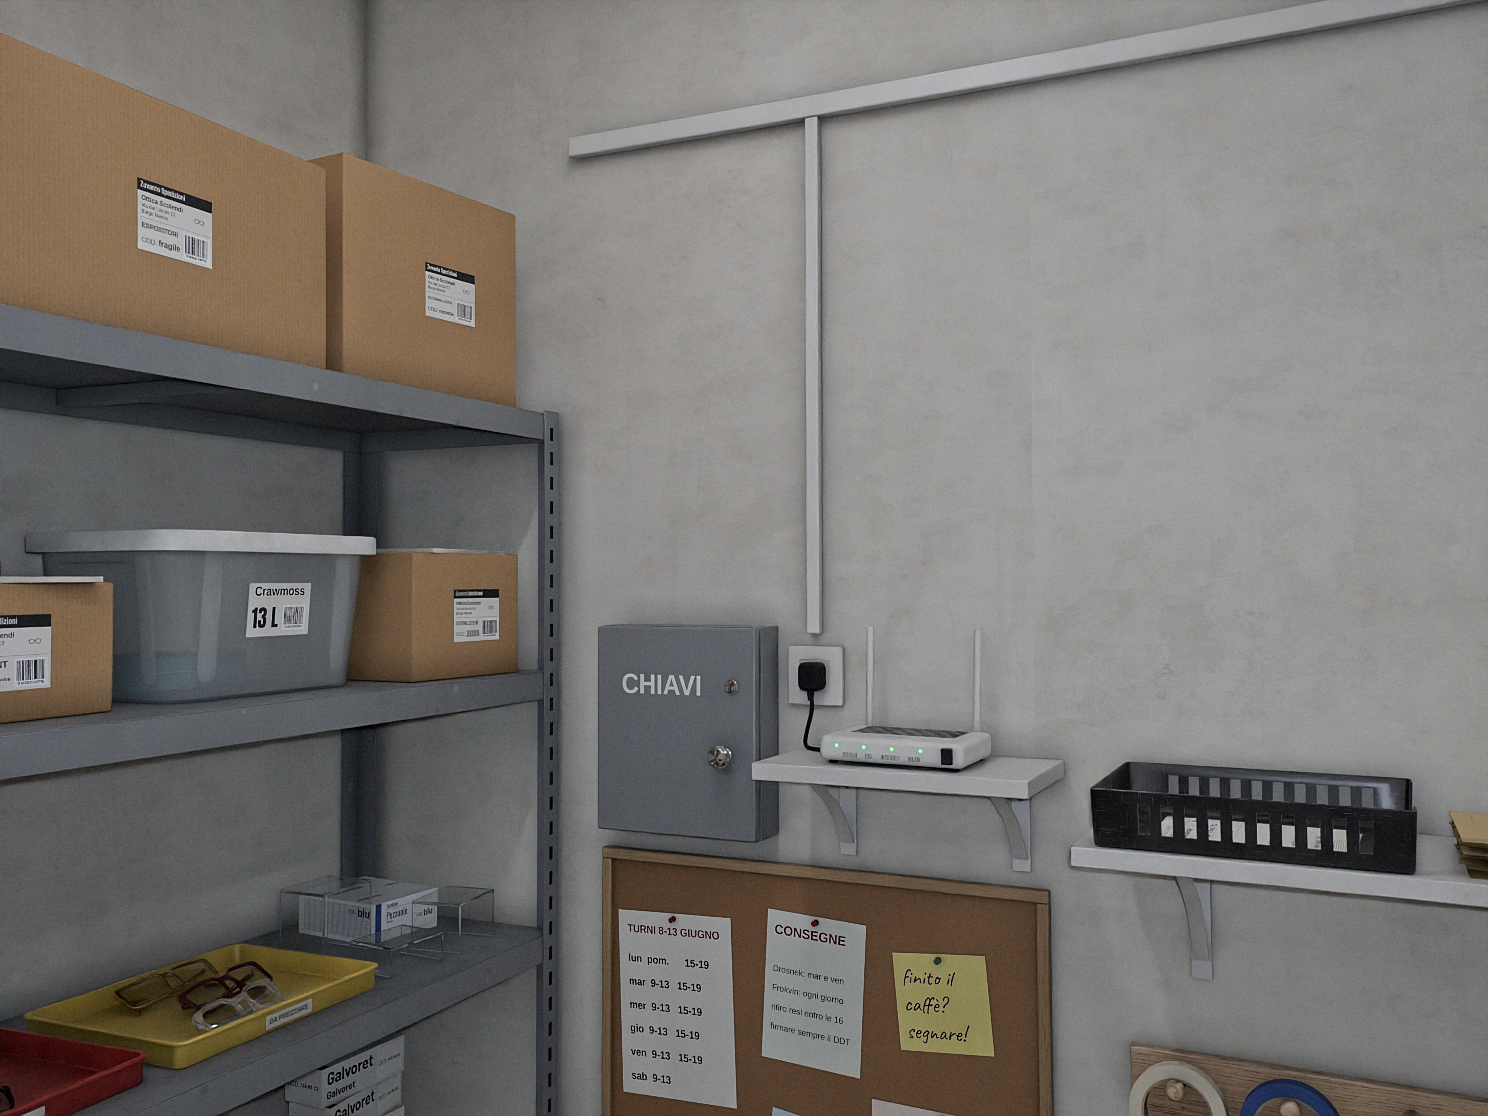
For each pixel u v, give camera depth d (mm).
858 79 1873
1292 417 1617
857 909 1837
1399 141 1575
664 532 1995
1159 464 1683
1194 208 1672
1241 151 1650
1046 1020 1714
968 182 1800
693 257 1983
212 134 1493
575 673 2059
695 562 1971
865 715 1849
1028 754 1748
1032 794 1564
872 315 1856
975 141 1797
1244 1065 1609
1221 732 1645
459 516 2162
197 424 1921
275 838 2054
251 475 2019
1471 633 1531
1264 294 1634
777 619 1910
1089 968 1709
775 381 1920
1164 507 1680
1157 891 1674
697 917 1944
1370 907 1571
